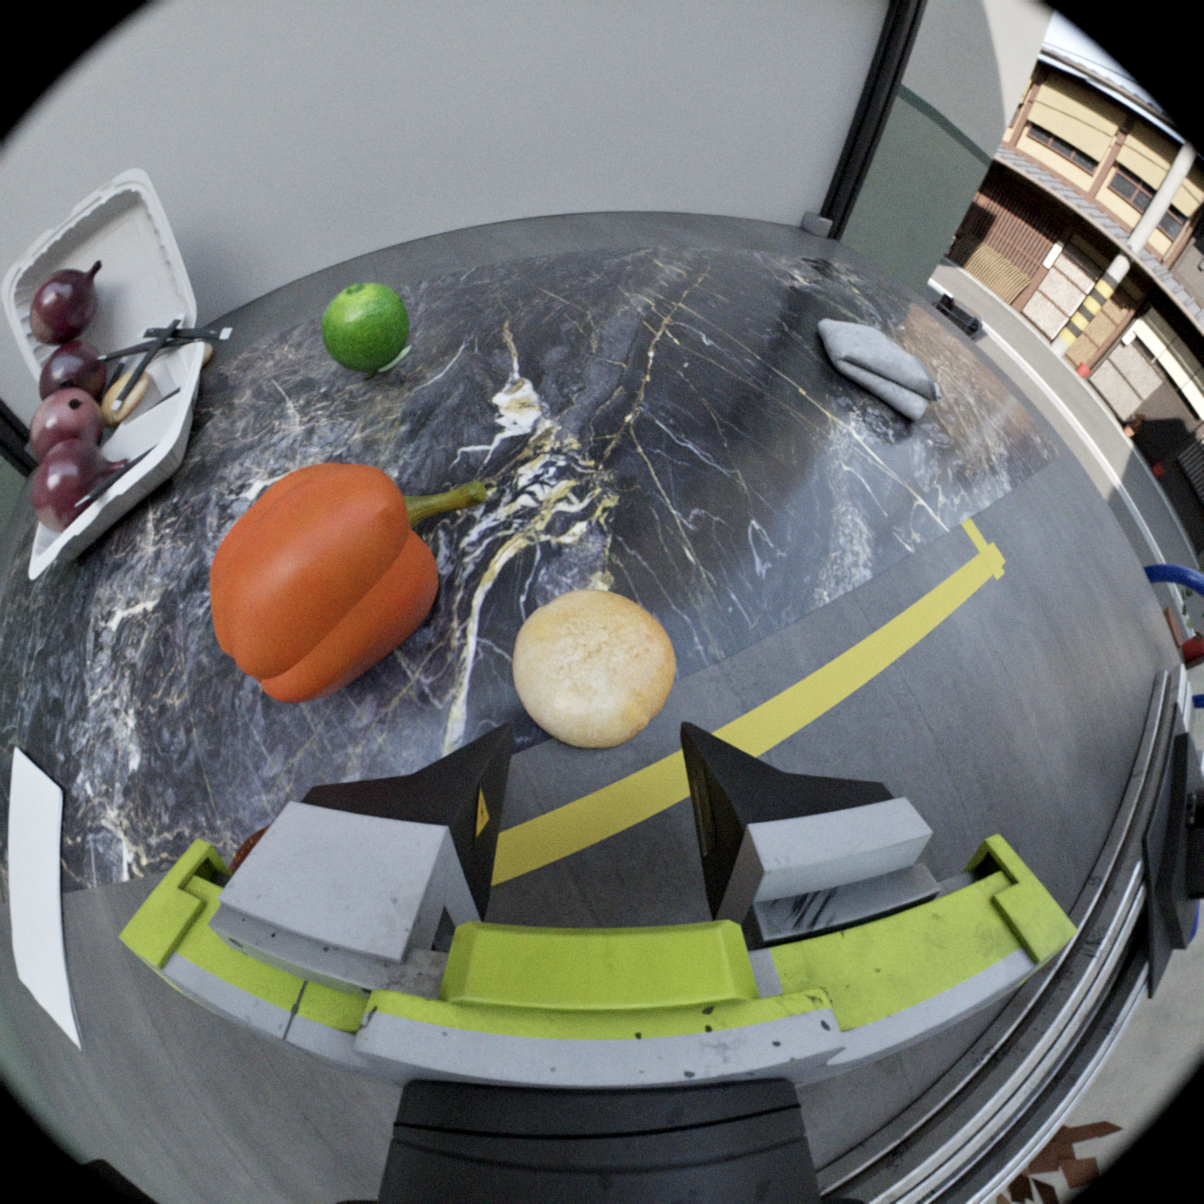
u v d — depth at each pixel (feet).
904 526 0.684
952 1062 0.276
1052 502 0.829
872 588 0.623
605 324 0.870
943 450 0.811
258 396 0.745
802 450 0.735
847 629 0.589
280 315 0.929
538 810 0.468
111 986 0.218
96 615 0.497
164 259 0.529
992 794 0.483
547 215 1.280
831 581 0.617
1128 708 0.556
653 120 0.954
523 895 0.425
